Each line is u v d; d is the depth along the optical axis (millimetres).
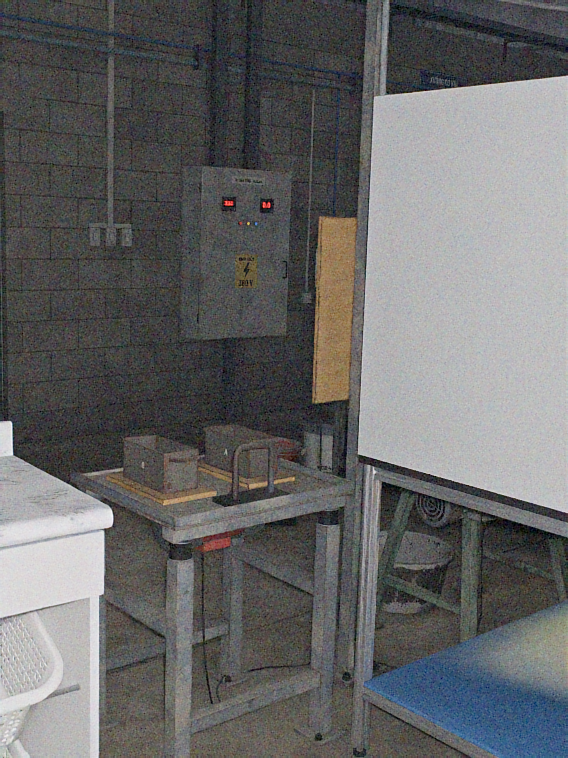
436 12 7796
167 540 2368
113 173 6415
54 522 1413
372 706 2987
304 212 7526
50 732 1674
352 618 3177
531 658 2834
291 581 2837
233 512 2427
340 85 7503
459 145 2235
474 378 2257
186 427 6937
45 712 1686
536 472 2147
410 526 4804
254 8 6802
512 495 2201
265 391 7536
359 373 3041
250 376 7418
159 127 6588
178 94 6646
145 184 6582
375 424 2515
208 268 6703
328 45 7437
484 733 2402
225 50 6698
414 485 2454
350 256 3004
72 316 6374
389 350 2455
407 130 2350
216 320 6812
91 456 6002
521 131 2104
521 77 8976
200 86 6750
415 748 2754
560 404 2085
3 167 5949
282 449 5147
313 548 4429
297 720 2888
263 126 7151
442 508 3177
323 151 7560
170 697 2444
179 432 6765
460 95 2221
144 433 6697
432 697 2578
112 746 2712
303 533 4640
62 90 6100
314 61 7371
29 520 1397
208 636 3046
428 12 7799
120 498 2512
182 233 6796
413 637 3501
